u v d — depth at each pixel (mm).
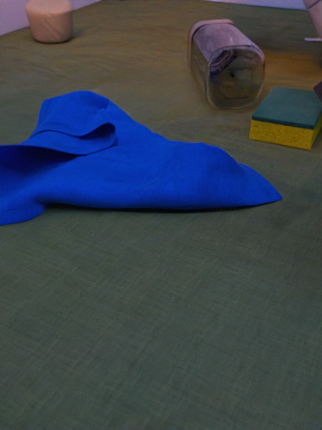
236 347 274
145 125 511
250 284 315
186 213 380
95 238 354
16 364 267
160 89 592
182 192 372
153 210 383
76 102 495
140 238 354
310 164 441
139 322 289
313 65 652
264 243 349
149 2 948
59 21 717
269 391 253
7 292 311
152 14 877
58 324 288
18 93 579
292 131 461
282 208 385
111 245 348
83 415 242
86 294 308
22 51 705
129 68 653
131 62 672
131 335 281
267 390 253
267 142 477
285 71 636
